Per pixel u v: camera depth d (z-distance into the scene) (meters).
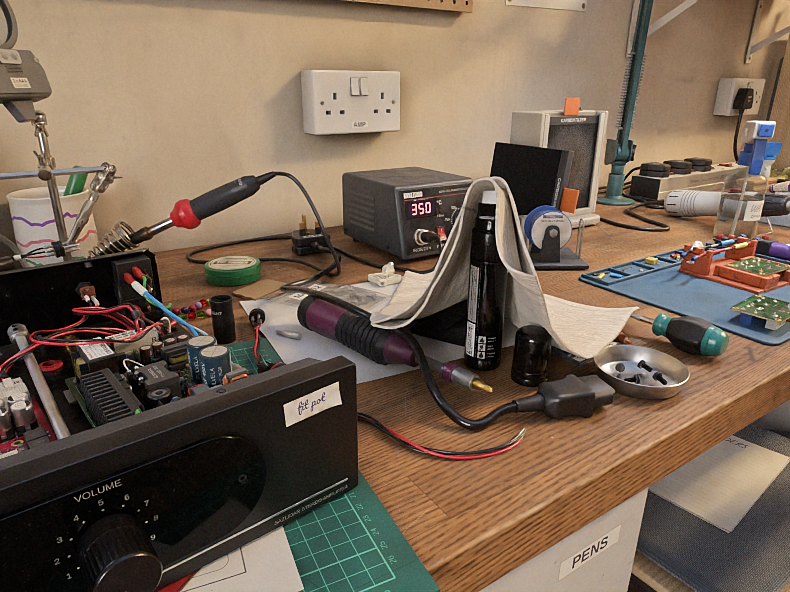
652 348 0.494
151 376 0.323
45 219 0.608
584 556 0.368
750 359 0.475
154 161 0.732
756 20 1.395
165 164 0.741
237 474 0.254
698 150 1.435
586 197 0.923
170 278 0.660
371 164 0.914
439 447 0.357
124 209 0.729
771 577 0.597
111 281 0.472
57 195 0.556
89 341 0.342
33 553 0.206
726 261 0.715
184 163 0.753
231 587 0.253
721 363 0.468
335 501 0.306
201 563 0.259
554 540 0.328
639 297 0.603
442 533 0.289
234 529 0.266
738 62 1.417
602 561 0.386
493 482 0.326
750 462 0.774
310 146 0.846
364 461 0.344
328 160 0.869
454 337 0.496
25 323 0.440
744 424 0.442
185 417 0.237
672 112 1.325
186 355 0.377
